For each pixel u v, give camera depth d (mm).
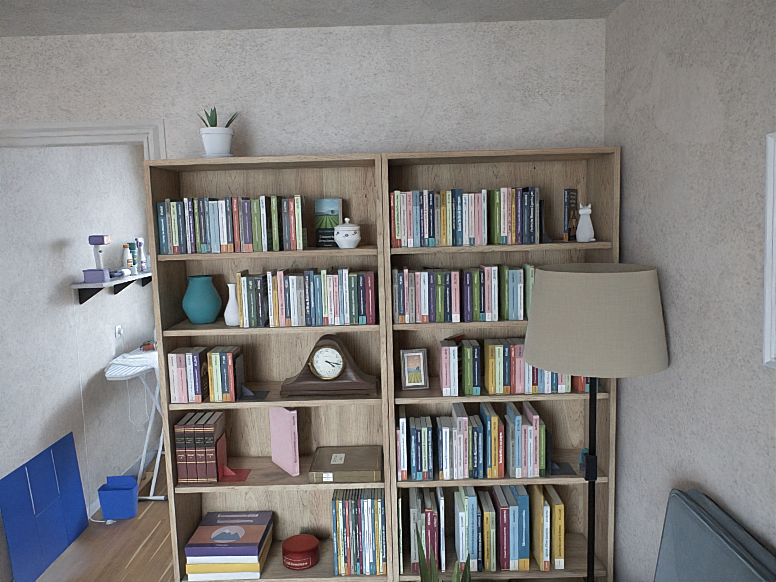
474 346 2143
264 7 2055
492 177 2326
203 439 2197
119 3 1979
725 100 1485
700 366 1642
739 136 1430
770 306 1305
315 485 2190
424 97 2312
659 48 1835
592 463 1872
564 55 2292
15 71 2308
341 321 2132
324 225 2266
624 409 2195
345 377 2190
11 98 2320
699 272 1634
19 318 3108
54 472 3358
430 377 2415
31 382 3196
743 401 1444
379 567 2238
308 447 2459
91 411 3818
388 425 2150
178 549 2218
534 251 2359
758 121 1356
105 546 3407
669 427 1838
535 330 1789
